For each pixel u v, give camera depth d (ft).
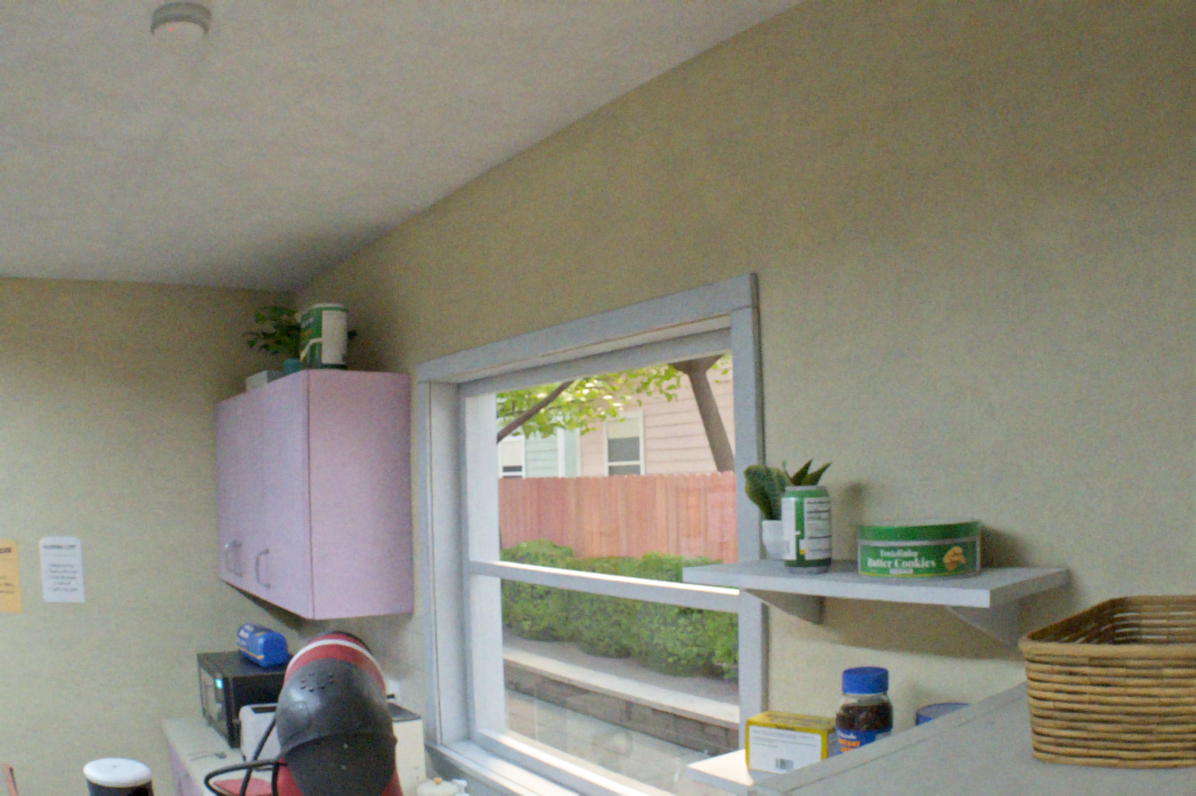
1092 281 3.425
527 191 7.117
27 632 9.663
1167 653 1.772
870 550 3.658
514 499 34.844
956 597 3.215
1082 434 3.463
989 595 3.098
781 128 4.918
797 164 4.823
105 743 10.082
